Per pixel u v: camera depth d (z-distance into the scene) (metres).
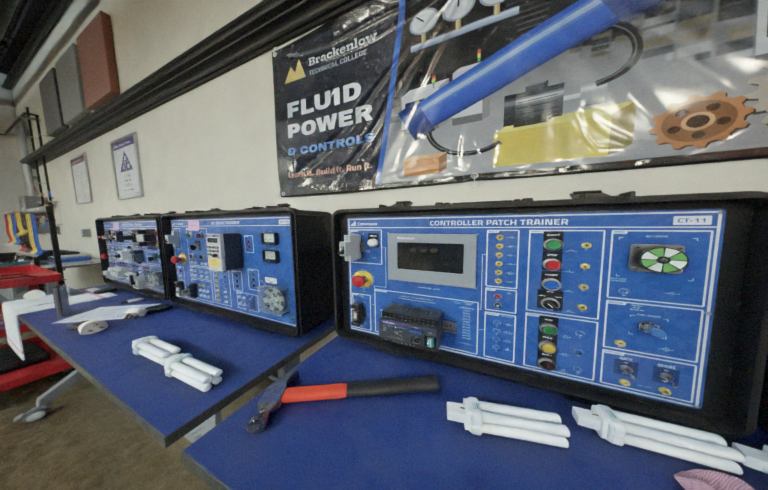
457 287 0.475
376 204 0.868
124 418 0.992
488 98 0.669
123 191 1.860
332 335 1.031
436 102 0.728
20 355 0.824
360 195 0.895
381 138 0.831
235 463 0.294
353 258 0.537
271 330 0.631
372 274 0.562
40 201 3.084
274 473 0.281
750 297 0.302
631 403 0.365
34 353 1.290
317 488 0.265
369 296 0.572
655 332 0.331
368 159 0.859
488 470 0.283
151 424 0.354
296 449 0.311
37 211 1.262
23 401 1.094
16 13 2.331
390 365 0.496
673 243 0.333
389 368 0.486
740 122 0.470
